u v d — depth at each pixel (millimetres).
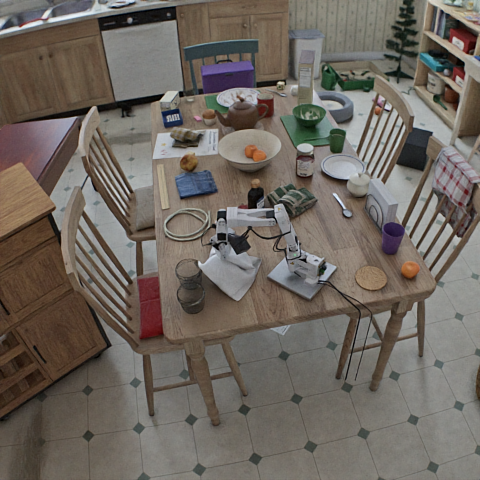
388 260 1497
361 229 1596
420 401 1956
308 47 3870
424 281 1436
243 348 2144
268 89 2328
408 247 1539
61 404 1909
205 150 1926
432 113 3735
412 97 3932
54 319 1727
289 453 1799
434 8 3387
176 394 1972
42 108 3485
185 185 1741
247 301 1376
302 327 2229
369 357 2115
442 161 1659
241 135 1865
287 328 2224
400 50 3966
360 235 1575
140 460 1757
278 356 2117
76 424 1848
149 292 1739
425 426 1873
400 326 1626
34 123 2522
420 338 2013
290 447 1817
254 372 2058
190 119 2117
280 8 3397
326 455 1793
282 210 1252
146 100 3788
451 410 1921
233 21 3392
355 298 1388
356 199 1708
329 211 1659
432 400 1958
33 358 1738
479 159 3270
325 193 1730
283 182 1773
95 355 2010
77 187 1483
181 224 1606
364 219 1632
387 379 2035
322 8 4022
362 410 1931
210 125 2074
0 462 1695
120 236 2652
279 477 1729
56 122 2514
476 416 1896
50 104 3483
